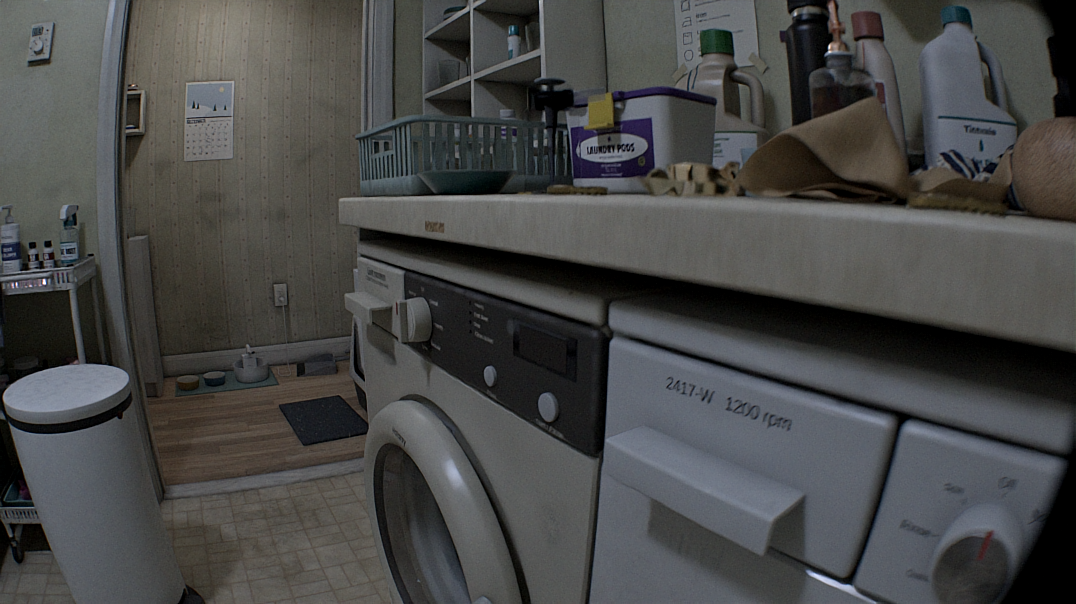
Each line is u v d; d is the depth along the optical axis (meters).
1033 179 0.204
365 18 1.688
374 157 0.807
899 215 0.175
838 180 0.311
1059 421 0.115
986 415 0.150
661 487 0.288
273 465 1.802
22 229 1.178
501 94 1.478
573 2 1.169
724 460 0.287
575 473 0.424
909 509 0.179
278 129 2.860
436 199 0.557
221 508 1.473
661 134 0.611
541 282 0.457
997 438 0.149
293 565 1.238
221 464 1.766
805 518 0.234
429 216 0.573
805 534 0.233
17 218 1.166
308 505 1.554
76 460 0.743
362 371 2.313
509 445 0.515
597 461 0.403
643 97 0.620
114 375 0.913
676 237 0.289
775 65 0.839
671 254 0.293
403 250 0.731
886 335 0.245
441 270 0.613
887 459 0.198
